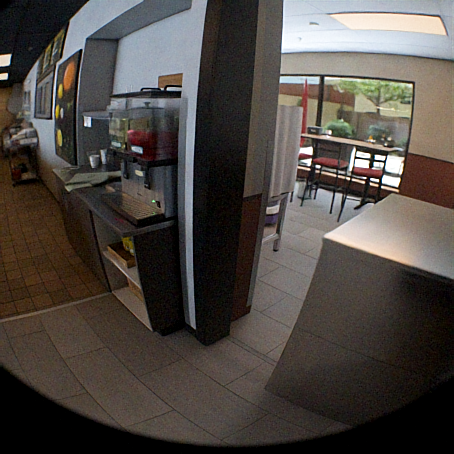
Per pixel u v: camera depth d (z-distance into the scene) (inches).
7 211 114.76
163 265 49.39
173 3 46.36
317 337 27.74
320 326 27.18
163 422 28.62
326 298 26.05
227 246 46.45
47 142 128.68
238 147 40.83
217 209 42.02
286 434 26.26
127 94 42.40
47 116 128.02
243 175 43.48
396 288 20.54
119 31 66.44
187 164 42.32
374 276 22.00
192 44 35.88
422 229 26.51
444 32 69.63
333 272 25.00
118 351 48.07
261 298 73.96
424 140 135.89
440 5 47.70
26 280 66.69
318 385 28.93
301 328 29.21
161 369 44.64
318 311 27.04
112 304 65.17
